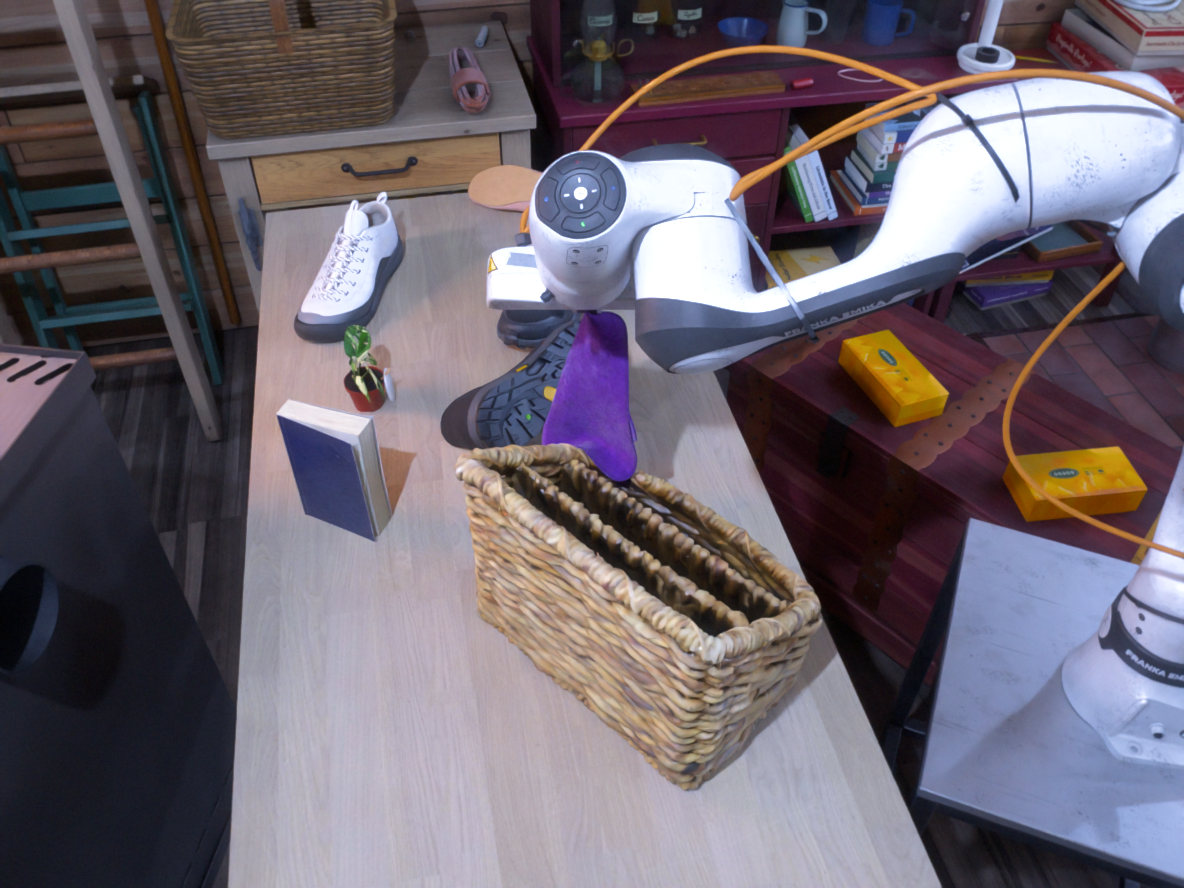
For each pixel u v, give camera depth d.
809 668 1.142
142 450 2.432
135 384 2.608
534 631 1.098
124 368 2.655
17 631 1.104
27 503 1.115
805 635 1.018
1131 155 0.696
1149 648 1.040
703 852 0.987
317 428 1.172
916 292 0.776
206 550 2.209
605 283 0.868
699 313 0.774
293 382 1.492
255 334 2.764
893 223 0.747
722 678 0.888
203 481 2.360
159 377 2.629
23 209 2.332
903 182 0.748
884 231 0.752
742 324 0.775
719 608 0.952
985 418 1.775
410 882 0.963
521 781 1.040
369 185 2.050
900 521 1.791
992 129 0.713
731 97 2.150
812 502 1.955
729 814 1.016
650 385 1.494
